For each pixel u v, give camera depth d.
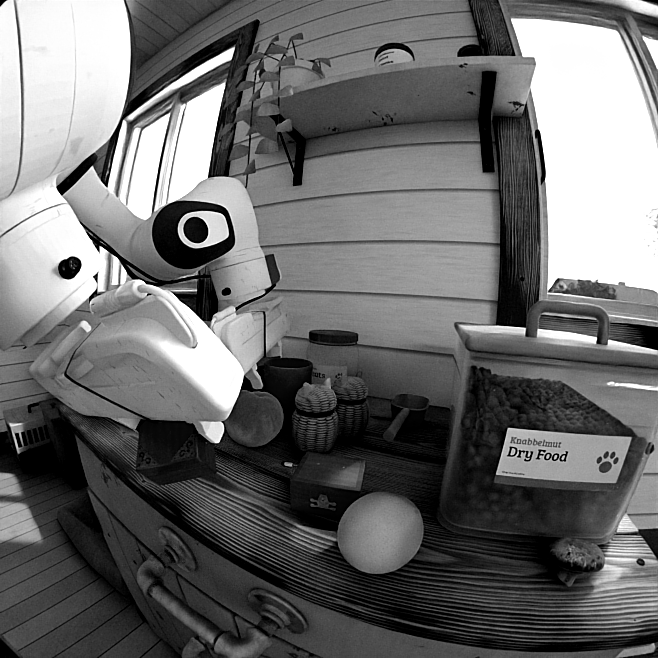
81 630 0.359
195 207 0.286
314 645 0.174
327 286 0.621
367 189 0.567
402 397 0.491
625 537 0.141
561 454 0.161
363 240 0.580
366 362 0.598
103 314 0.119
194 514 0.208
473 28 0.413
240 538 0.190
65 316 0.114
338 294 0.612
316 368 0.502
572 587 0.116
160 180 0.955
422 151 0.511
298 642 0.182
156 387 0.133
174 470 0.180
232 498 0.240
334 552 0.185
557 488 0.162
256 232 0.384
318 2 0.559
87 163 0.222
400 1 0.467
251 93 0.675
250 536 0.194
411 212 0.535
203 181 0.327
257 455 0.328
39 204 0.088
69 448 0.941
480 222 0.482
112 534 0.350
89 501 0.800
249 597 0.191
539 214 0.419
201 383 0.129
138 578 0.179
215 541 0.182
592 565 0.109
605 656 0.070
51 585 0.448
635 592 0.086
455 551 0.180
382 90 0.412
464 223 0.495
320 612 0.165
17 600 0.321
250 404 0.328
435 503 0.246
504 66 0.290
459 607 0.126
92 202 0.266
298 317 0.656
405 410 0.403
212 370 0.138
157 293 0.109
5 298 0.081
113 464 0.251
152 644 0.417
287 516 0.225
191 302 0.780
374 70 0.369
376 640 0.147
